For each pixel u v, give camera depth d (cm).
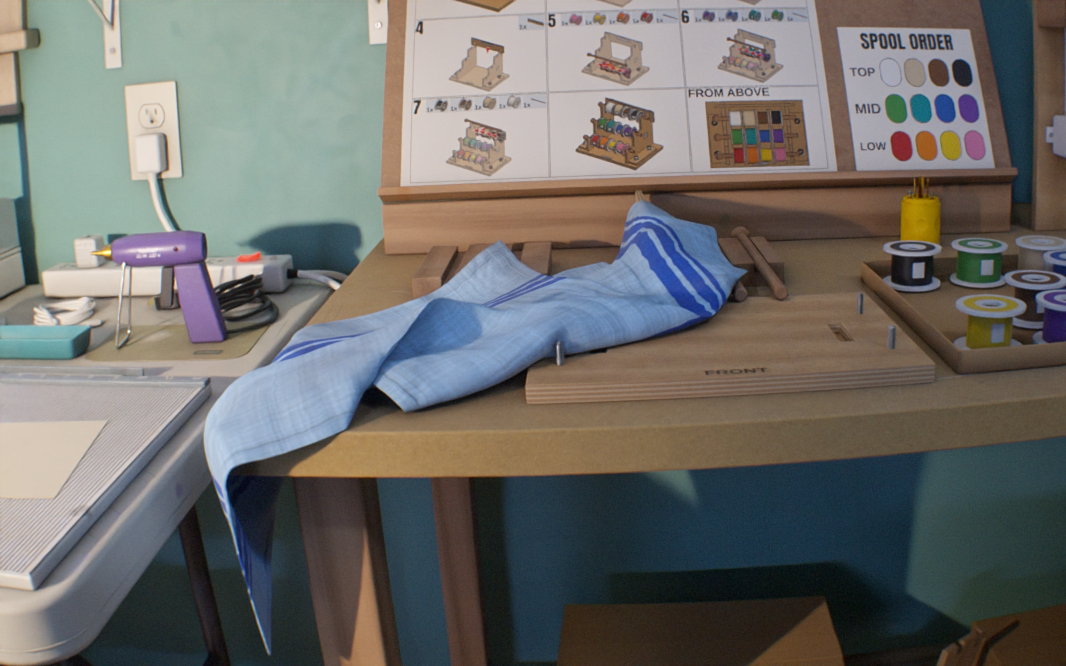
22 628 46.6
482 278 82.3
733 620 108.7
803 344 64.6
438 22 104.3
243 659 132.9
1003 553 129.0
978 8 103.9
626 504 127.1
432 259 89.0
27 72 116.2
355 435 56.3
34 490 58.1
